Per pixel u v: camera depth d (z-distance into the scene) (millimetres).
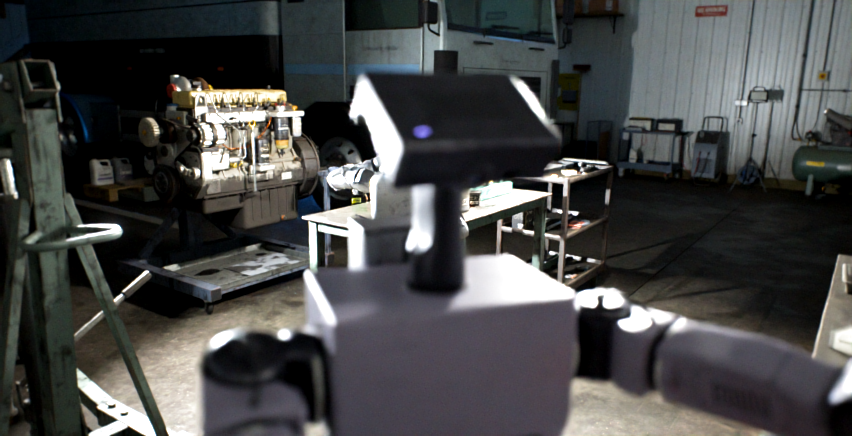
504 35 6299
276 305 4142
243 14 6880
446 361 693
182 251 4683
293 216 4548
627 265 5199
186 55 7575
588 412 2870
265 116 4200
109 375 3142
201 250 4816
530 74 6844
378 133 643
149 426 2308
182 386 3043
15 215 1747
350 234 917
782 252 5701
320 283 763
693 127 9842
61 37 9157
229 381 638
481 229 6362
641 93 10202
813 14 8684
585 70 10556
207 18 7234
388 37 5761
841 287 1954
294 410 615
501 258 884
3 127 1829
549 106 7365
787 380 637
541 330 726
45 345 1874
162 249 5423
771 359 665
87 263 1907
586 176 4065
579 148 10863
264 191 4298
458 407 711
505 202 3221
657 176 10252
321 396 669
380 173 2315
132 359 2040
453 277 735
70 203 1844
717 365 680
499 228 4166
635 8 10020
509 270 829
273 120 4239
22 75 1664
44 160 1751
